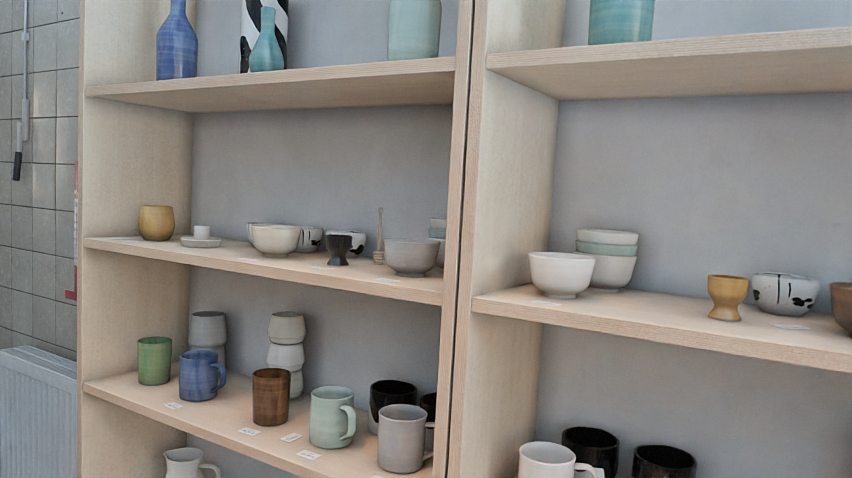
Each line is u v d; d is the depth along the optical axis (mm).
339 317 1401
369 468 1085
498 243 948
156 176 1563
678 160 1006
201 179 1632
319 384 1442
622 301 918
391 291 962
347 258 1287
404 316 1306
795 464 935
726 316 799
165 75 1349
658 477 943
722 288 794
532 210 1050
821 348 668
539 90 1010
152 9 1511
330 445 1151
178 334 1660
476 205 876
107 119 1442
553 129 1098
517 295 922
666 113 1013
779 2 920
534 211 1057
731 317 797
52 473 1893
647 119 1029
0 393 2042
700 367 1002
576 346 1111
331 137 1391
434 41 1029
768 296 864
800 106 912
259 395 1238
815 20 897
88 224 1426
